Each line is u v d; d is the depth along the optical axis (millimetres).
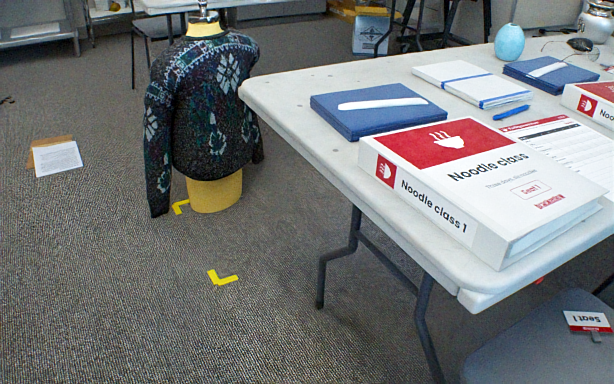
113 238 1715
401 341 1373
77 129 2446
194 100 1565
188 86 1523
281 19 4327
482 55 1330
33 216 1800
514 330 852
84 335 1334
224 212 1880
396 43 3968
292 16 4367
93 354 1280
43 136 2370
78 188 1980
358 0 4312
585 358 794
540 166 723
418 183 655
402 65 1211
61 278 1524
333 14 4673
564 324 863
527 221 582
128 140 2357
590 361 788
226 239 1742
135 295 1484
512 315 1463
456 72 1134
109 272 1564
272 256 1674
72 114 2602
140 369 1251
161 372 1248
